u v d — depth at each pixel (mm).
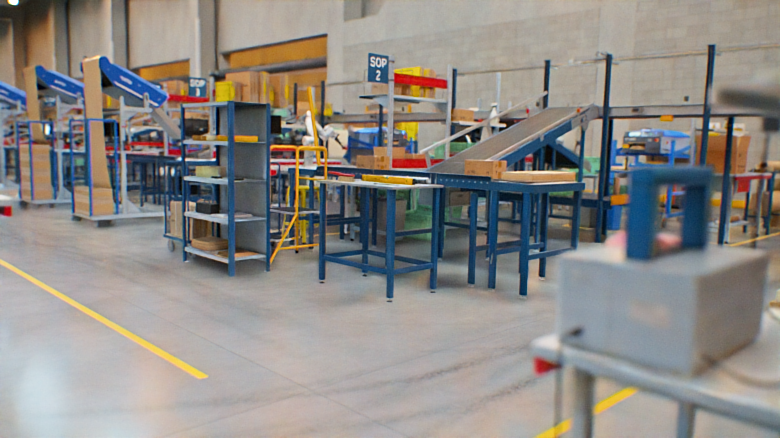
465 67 16280
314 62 21827
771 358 1414
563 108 8019
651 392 1367
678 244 1592
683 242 1596
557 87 14411
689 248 1584
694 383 1249
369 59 6651
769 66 11336
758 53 11449
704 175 1531
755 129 11560
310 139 8767
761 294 1530
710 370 1326
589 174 11684
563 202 8319
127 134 14989
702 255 1474
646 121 12991
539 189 4817
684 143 10065
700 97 12208
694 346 1254
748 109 1359
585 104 13941
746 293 1449
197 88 9633
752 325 1505
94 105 8545
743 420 1238
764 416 1142
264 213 5738
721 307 1341
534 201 8210
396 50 18030
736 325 1422
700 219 1563
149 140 14975
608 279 1363
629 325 1335
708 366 1322
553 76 14467
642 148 9965
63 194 10515
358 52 19196
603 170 7822
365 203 5542
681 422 1978
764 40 11367
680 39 12407
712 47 6860
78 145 15559
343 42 19667
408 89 7181
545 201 5534
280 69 23352
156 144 14967
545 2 14496
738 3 11632
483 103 15940
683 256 1453
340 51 19798
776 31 11224
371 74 6690
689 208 1581
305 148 6087
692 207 1575
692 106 7078
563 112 7820
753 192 11649
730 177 8088
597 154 13812
